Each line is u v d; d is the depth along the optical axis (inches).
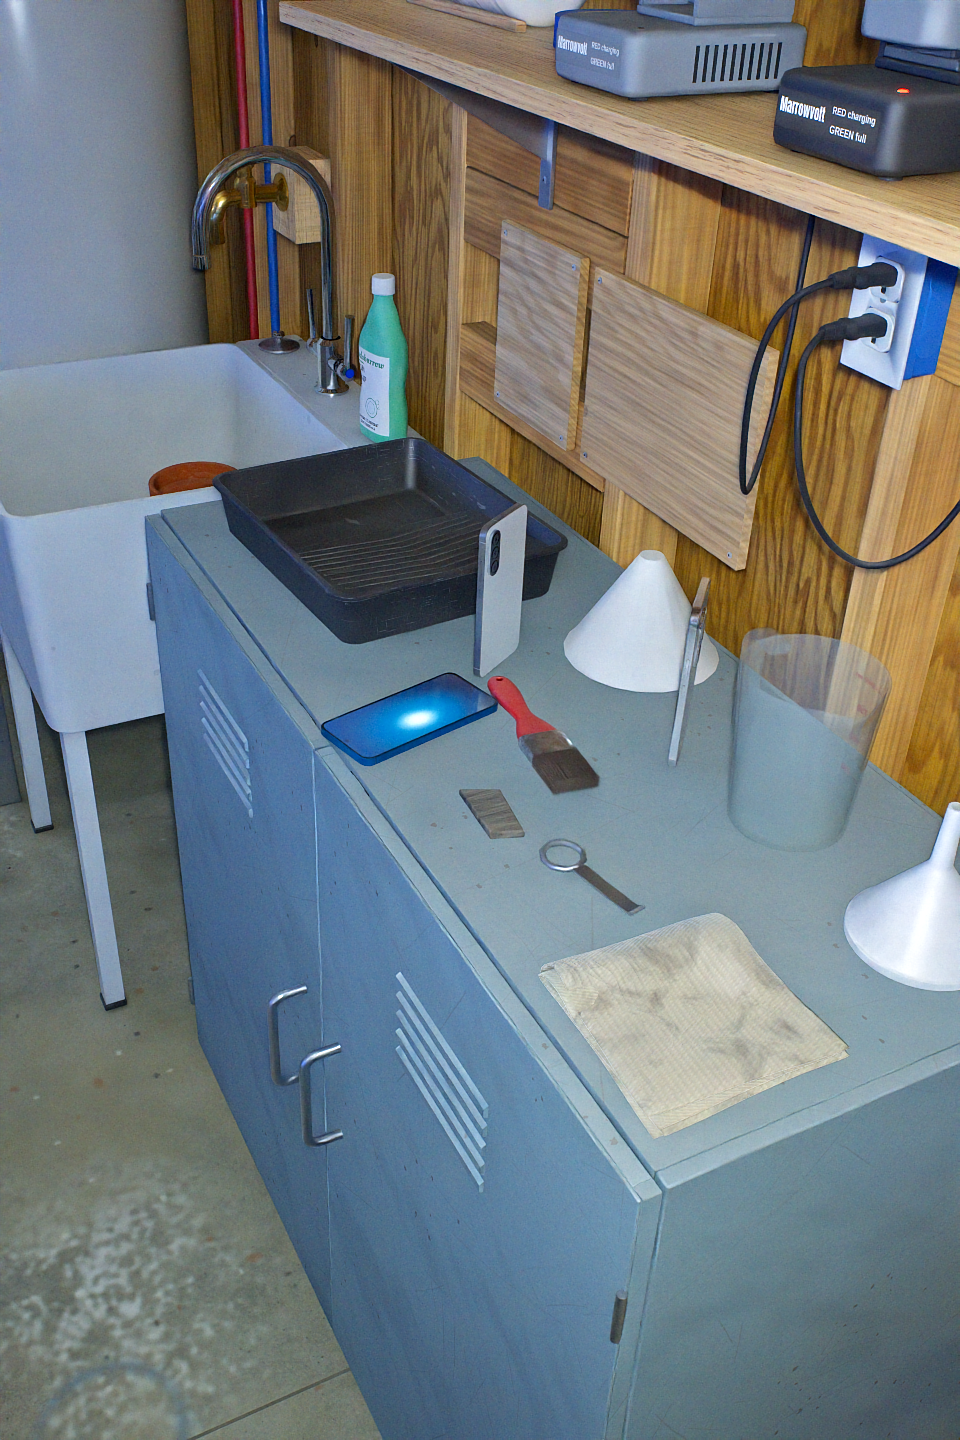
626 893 42.86
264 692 53.07
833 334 41.43
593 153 56.98
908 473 45.23
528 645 55.47
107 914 82.91
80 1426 64.26
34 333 87.89
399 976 45.83
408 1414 58.37
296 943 57.35
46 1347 67.48
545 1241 39.62
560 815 46.10
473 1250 45.65
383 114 80.12
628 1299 35.72
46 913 93.70
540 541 59.07
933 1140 39.15
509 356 66.08
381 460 66.22
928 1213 41.54
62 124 81.99
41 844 99.85
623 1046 37.09
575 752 48.50
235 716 57.90
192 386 90.49
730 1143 34.88
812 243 51.67
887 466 45.81
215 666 59.04
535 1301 41.47
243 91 84.88
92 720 75.52
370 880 46.57
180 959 90.39
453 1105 43.67
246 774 58.06
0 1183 75.36
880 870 44.21
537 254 61.66
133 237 87.74
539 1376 42.66
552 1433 42.77
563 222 60.21
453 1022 42.39
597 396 59.86
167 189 88.73
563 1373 40.73
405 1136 49.64
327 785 48.50
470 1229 45.44
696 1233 35.52
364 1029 51.24
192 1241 72.68
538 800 46.76
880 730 51.57
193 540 62.39
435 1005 43.53
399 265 84.31
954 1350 48.49
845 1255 40.35
